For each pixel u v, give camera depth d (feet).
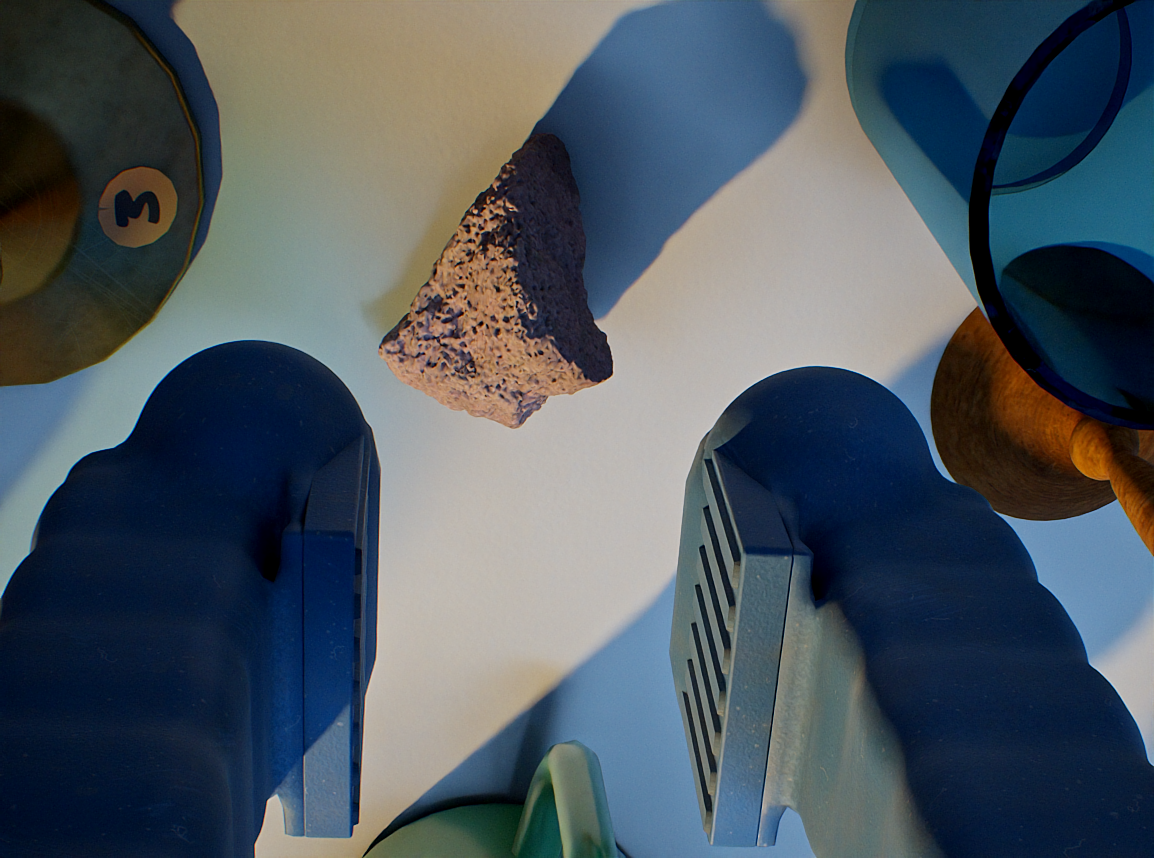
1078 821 0.498
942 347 1.229
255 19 1.049
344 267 1.136
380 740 1.311
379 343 1.165
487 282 1.042
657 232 1.158
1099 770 0.525
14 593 0.568
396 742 1.314
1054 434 1.219
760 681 0.653
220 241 1.113
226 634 0.565
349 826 0.659
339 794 0.652
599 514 1.250
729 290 1.185
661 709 1.335
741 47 1.107
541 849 1.269
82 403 1.149
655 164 1.136
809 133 1.141
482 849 1.286
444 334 1.077
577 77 1.100
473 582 1.260
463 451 1.211
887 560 0.658
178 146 1.061
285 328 1.149
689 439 1.233
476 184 1.124
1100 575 1.340
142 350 1.139
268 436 0.654
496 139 1.111
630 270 1.168
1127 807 0.506
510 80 1.094
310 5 1.051
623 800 1.370
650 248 1.163
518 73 1.093
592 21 1.084
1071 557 1.328
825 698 0.630
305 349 1.158
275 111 1.079
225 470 0.650
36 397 1.142
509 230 1.042
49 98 1.011
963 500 0.720
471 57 1.083
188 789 0.473
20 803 0.453
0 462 1.159
